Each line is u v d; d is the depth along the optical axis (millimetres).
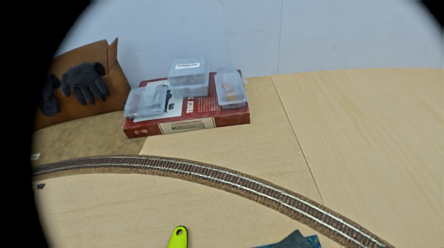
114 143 406
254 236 289
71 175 356
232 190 333
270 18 446
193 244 282
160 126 403
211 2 397
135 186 343
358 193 330
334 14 458
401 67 614
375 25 491
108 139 414
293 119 447
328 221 295
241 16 432
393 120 446
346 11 454
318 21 467
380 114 458
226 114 412
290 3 425
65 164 368
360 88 526
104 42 400
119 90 443
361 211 310
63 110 431
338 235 283
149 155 381
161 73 500
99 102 443
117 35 403
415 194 325
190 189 339
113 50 393
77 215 305
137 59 458
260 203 321
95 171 360
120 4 356
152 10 384
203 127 425
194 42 458
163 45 447
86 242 278
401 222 296
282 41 495
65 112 436
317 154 384
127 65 463
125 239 284
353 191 333
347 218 302
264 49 504
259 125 436
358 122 440
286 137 413
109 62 387
